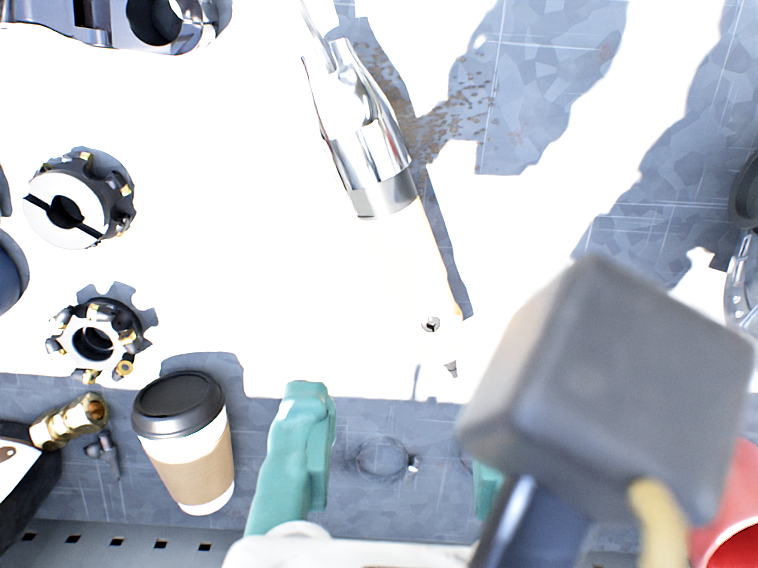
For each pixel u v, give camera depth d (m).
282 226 0.396
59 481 0.501
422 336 0.382
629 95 0.355
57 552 0.489
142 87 0.360
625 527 0.068
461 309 0.420
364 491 0.497
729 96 0.354
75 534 0.508
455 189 0.382
